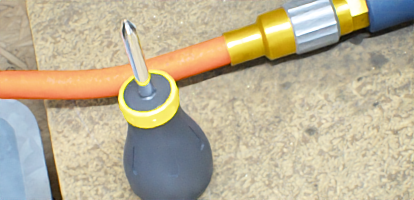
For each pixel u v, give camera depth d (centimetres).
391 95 44.7
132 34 36.9
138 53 37.7
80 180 44.7
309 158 43.3
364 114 44.3
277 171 43.2
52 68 49.3
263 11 49.2
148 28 49.9
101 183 44.4
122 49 49.3
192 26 49.4
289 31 45.4
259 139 44.4
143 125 39.4
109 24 50.5
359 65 46.0
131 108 39.3
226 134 44.9
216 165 43.9
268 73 46.7
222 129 45.1
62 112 47.4
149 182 41.3
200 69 45.9
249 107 45.6
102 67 48.8
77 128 46.6
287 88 45.9
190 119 41.6
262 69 46.9
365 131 43.7
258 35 45.7
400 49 46.2
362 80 45.5
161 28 49.7
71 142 46.2
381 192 41.6
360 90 45.2
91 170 45.0
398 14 45.8
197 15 49.9
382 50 46.4
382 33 47.0
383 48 46.5
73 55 49.6
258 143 44.3
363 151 43.0
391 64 45.8
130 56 37.7
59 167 45.4
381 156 42.7
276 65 46.9
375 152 42.9
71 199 44.1
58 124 47.0
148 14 50.5
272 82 46.3
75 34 50.5
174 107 39.4
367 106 44.5
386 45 46.5
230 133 44.9
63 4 52.1
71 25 51.0
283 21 45.5
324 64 46.4
